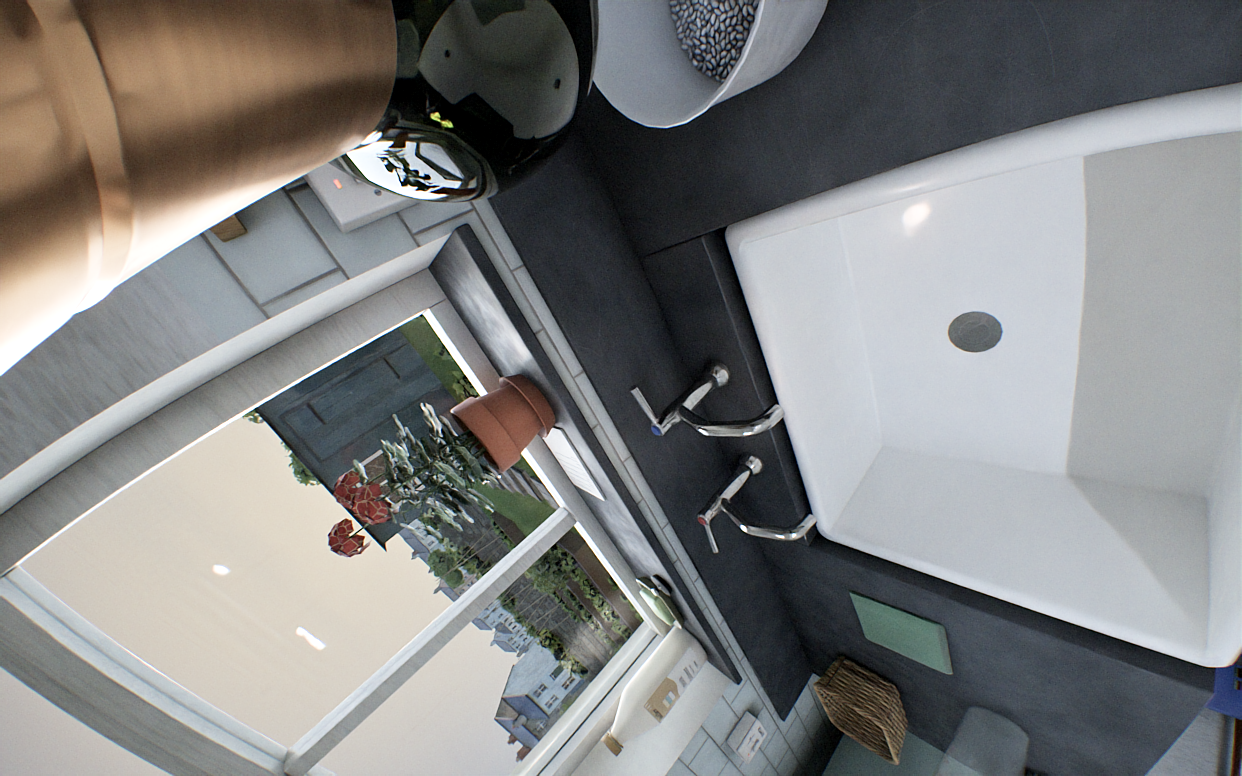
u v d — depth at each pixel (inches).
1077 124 8.11
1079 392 18.41
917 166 11.24
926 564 21.30
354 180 12.43
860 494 27.26
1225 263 11.67
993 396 21.81
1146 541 16.39
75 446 11.68
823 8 9.37
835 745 51.66
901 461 27.94
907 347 23.91
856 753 38.42
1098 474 19.75
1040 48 7.25
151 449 15.28
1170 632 13.33
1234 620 10.71
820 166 12.33
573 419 19.66
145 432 15.10
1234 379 13.17
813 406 22.69
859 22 9.29
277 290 12.77
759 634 33.63
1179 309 13.67
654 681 29.68
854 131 11.04
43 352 9.30
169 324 11.14
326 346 18.94
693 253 18.45
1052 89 7.55
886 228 20.70
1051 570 17.78
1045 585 17.41
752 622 32.66
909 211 19.41
